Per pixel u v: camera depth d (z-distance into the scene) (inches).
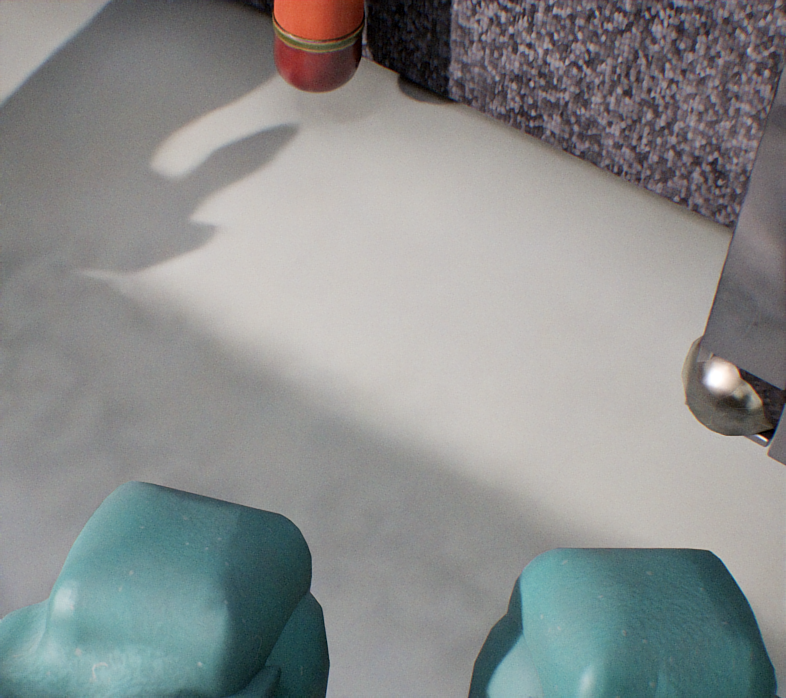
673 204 23.33
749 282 15.18
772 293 15.10
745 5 20.47
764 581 19.80
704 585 4.87
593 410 21.30
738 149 21.86
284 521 5.02
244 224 23.26
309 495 20.63
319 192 23.59
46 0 26.08
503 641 5.00
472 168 23.81
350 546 20.19
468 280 22.59
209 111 24.58
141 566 4.77
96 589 4.76
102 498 20.66
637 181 23.21
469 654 19.31
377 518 20.41
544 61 22.87
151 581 4.75
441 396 21.47
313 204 23.46
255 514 4.97
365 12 24.28
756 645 4.75
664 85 21.93
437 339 22.01
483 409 21.34
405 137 24.19
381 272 22.71
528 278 22.60
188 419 21.33
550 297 22.39
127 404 21.49
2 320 22.34
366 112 24.50
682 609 4.78
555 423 21.19
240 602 4.73
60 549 20.24
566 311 22.25
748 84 21.15
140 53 25.33
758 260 14.96
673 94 21.93
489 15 22.95
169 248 23.03
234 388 21.61
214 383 21.66
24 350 22.04
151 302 22.47
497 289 22.49
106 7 25.95
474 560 20.04
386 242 23.02
